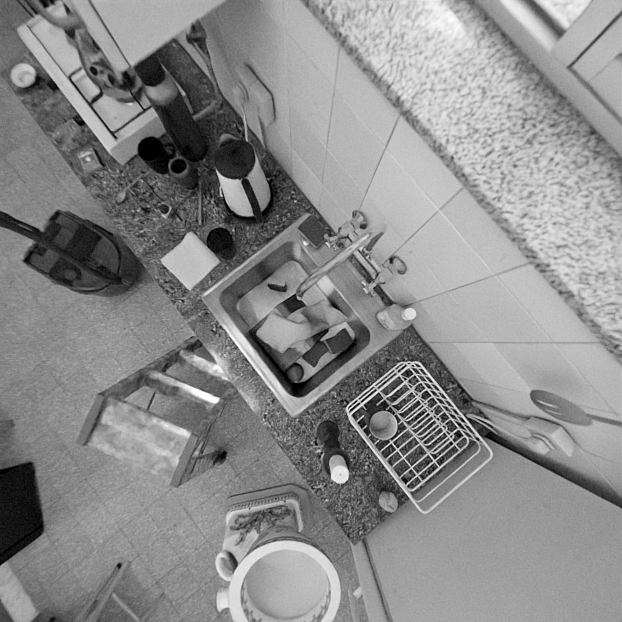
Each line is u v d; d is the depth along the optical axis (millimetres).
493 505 693
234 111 1002
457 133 365
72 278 1425
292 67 550
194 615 1654
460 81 371
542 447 587
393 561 749
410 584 666
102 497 1714
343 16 380
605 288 346
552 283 361
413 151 434
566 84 357
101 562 1683
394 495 836
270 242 927
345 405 885
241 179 726
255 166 739
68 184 1884
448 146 363
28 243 1852
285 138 791
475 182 360
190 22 423
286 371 1013
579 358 427
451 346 774
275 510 1569
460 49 374
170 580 1671
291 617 1198
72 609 1664
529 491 663
